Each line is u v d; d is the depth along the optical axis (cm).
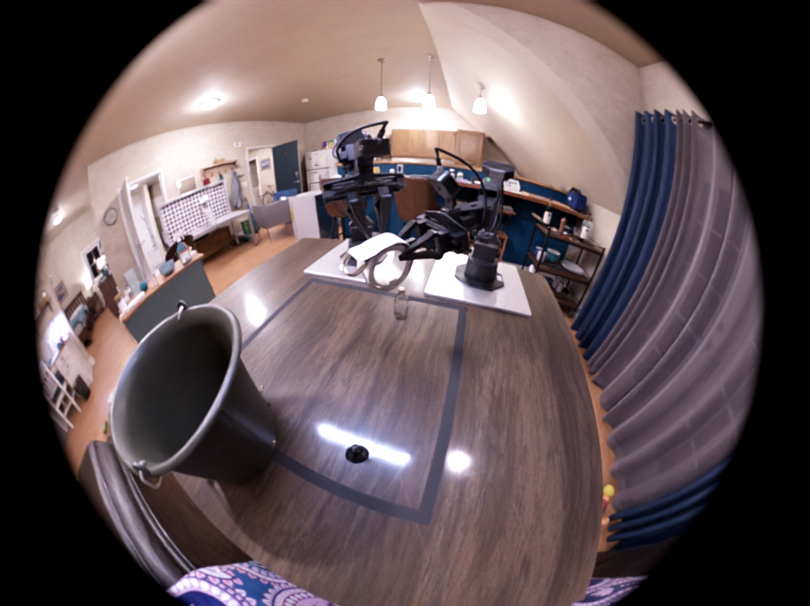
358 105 333.9
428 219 42.6
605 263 117.1
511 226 223.2
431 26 63.4
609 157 74.5
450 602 8.6
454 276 80.4
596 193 124.4
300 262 92.2
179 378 26.3
